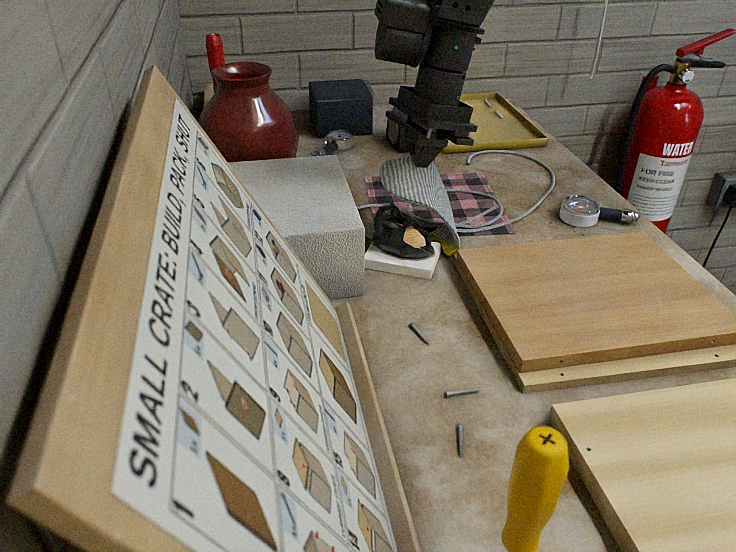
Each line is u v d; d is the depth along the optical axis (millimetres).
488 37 1335
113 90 512
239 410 350
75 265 358
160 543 231
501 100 1371
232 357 379
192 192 467
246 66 964
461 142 747
